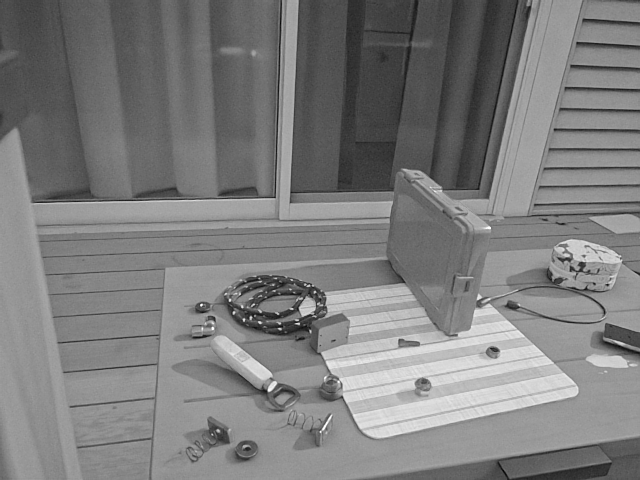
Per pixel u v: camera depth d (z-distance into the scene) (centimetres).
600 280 99.0
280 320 84.4
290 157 239.0
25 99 24.5
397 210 98.3
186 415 65.0
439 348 80.3
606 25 247.4
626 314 93.6
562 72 250.3
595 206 293.3
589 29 245.9
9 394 22.2
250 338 79.7
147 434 132.2
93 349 159.9
